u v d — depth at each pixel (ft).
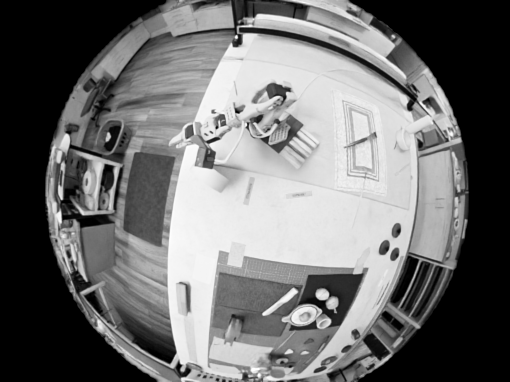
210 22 4.238
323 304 1.747
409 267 3.979
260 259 1.777
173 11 2.451
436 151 3.072
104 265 3.891
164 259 4.751
